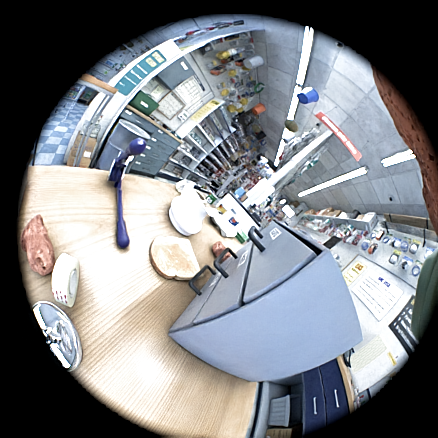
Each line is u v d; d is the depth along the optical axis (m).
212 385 0.082
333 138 1.454
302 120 1.737
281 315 0.074
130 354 0.057
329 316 0.066
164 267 0.197
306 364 0.080
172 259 0.227
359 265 1.346
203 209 0.302
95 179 0.147
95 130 0.353
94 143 0.445
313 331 0.071
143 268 0.168
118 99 0.347
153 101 0.708
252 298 0.082
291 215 5.988
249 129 2.955
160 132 1.217
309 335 0.072
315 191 3.966
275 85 1.227
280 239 0.143
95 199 0.136
